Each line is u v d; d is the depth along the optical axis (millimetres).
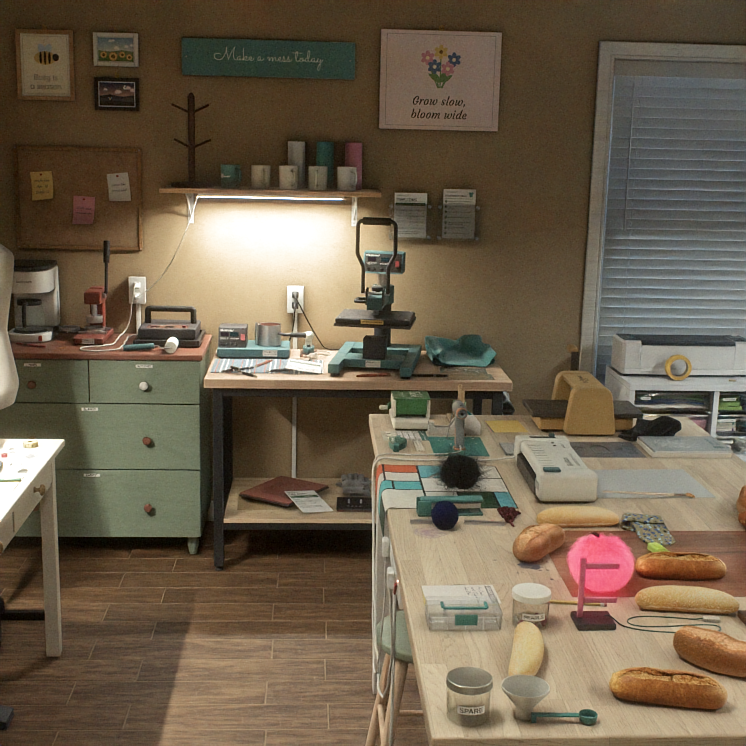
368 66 4777
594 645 1954
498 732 1663
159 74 4735
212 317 4965
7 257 3785
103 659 3801
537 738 1657
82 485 4611
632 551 2395
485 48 4770
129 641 3936
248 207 4873
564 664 1881
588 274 5005
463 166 4889
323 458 5132
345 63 4752
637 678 1751
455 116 4823
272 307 4971
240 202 4867
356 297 4634
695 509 2678
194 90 4757
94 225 4844
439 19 4753
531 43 4795
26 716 3423
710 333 5161
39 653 3830
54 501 3698
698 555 2252
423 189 4900
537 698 1669
